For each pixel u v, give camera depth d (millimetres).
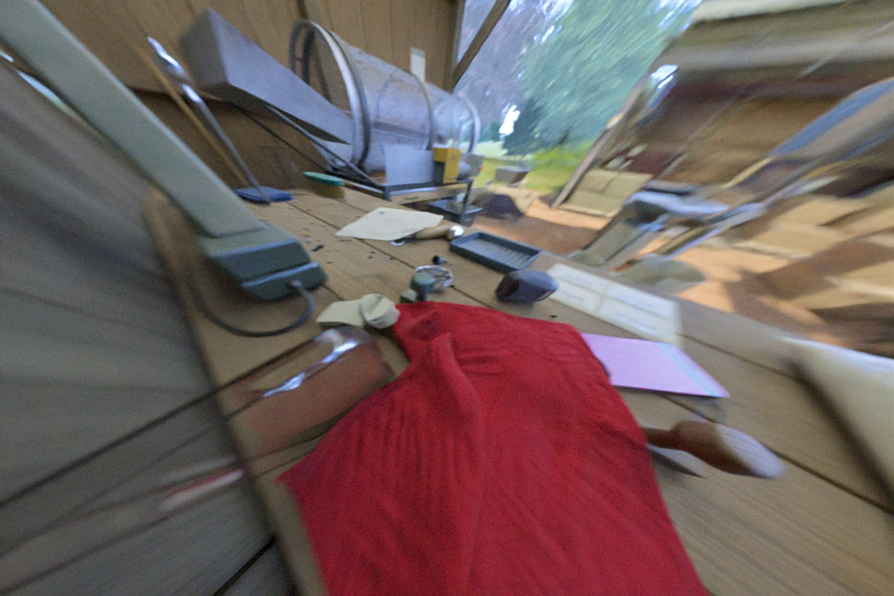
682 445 113
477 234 423
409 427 139
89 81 164
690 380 180
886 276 1424
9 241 136
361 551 97
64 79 157
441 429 133
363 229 421
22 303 111
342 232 405
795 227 2416
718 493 126
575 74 7786
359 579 91
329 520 104
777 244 2581
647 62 6391
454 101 1384
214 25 539
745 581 100
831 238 2313
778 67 2745
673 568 101
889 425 140
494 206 3120
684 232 1581
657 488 122
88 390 102
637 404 168
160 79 844
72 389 98
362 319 172
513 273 228
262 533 111
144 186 765
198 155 1108
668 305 285
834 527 118
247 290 194
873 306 1426
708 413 167
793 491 130
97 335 130
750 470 92
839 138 1089
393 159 1073
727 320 271
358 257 332
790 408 176
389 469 122
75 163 368
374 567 94
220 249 159
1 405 77
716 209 1069
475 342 191
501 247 376
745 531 114
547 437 143
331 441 122
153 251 317
